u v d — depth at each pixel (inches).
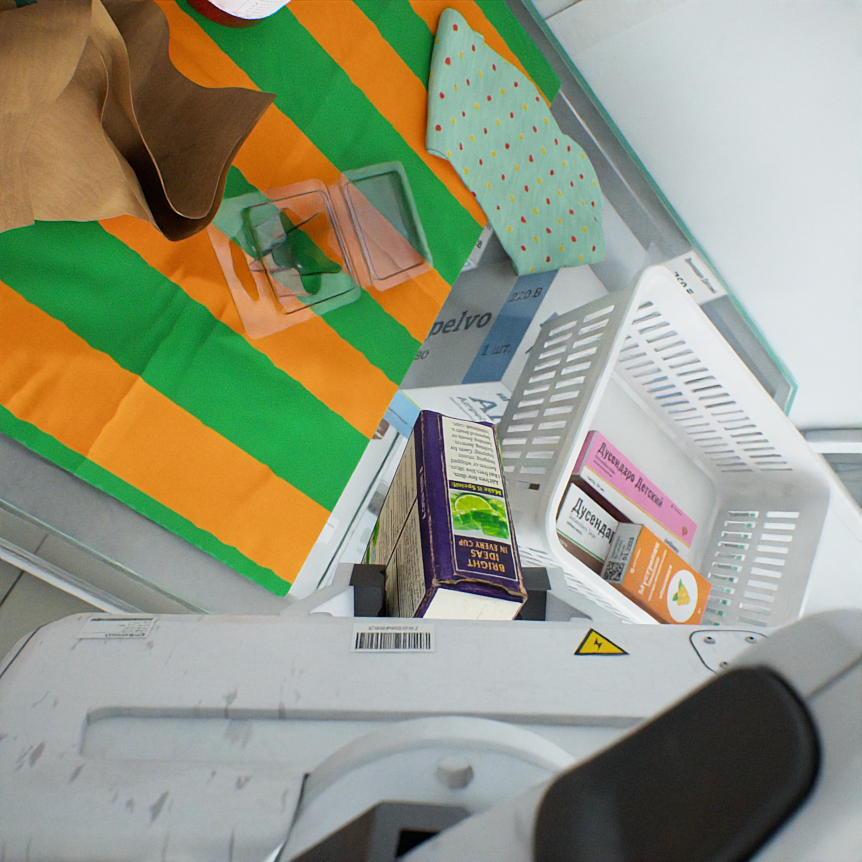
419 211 19.68
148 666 7.07
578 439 18.09
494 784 5.51
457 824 4.13
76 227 14.66
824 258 25.89
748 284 28.33
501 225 21.27
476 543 8.88
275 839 5.35
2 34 10.78
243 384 16.74
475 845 3.56
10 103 11.31
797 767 2.79
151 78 14.88
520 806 3.62
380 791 5.54
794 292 27.73
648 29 21.65
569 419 18.96
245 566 16.79
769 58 20.94
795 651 3.25
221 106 14.71
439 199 20.08
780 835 2.70
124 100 12.61
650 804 3.20
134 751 6.21
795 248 26.03
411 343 19.54
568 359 20.45
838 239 25.01
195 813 5.50
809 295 27.56
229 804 5.56
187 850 5.33
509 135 21.48
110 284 15.04
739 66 21.47
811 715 3.03
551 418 19.56
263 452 17.03
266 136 17.06
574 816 3.33
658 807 3.16
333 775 5.53
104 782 5.74
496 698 6.73
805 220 24.91
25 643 7.37
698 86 22.49
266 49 17.06
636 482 23.20
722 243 27.17
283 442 17.33
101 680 6.88
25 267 14.13
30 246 14.18
